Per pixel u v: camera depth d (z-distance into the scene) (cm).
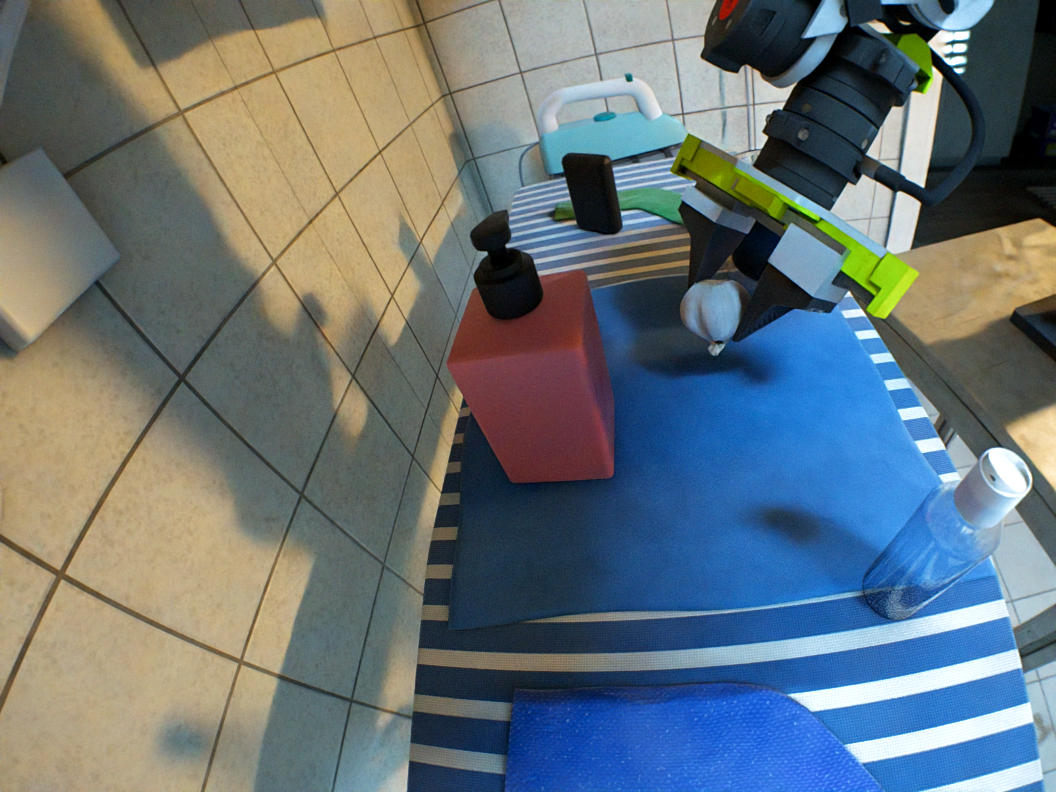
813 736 17.8
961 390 33.4
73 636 17.4
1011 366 32.2
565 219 62.0
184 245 28.2
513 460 31.6
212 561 27.9
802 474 28.0
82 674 17.2
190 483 27.3
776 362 35.0
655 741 20.0
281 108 38.4
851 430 28.9
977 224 165.4
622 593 26.4
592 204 53.4
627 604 25.9
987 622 18.0
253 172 35.1
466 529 32.6
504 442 30.1
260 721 28.1
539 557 29.6
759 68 20.2
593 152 75.1
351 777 35.5
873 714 17.6
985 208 171.8
